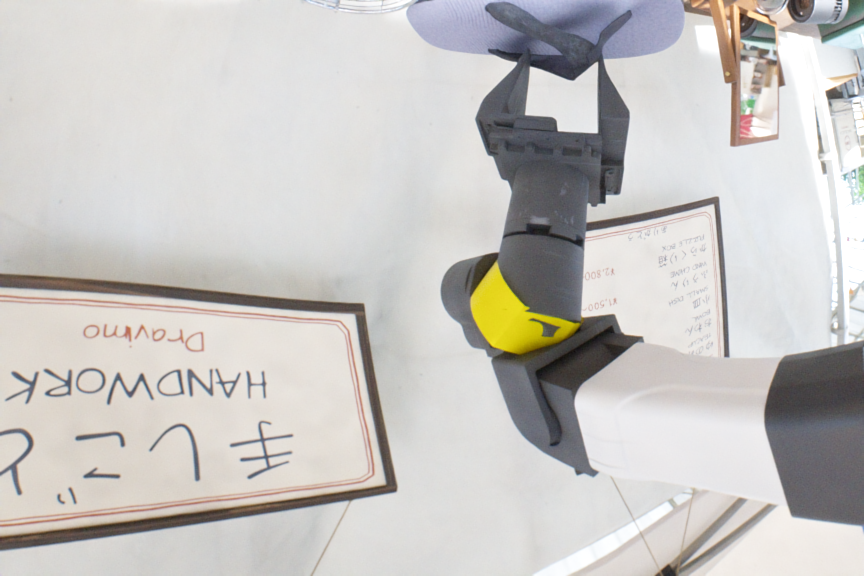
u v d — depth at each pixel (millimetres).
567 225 189
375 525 164
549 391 112
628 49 308
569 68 288
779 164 801
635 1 256
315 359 217
